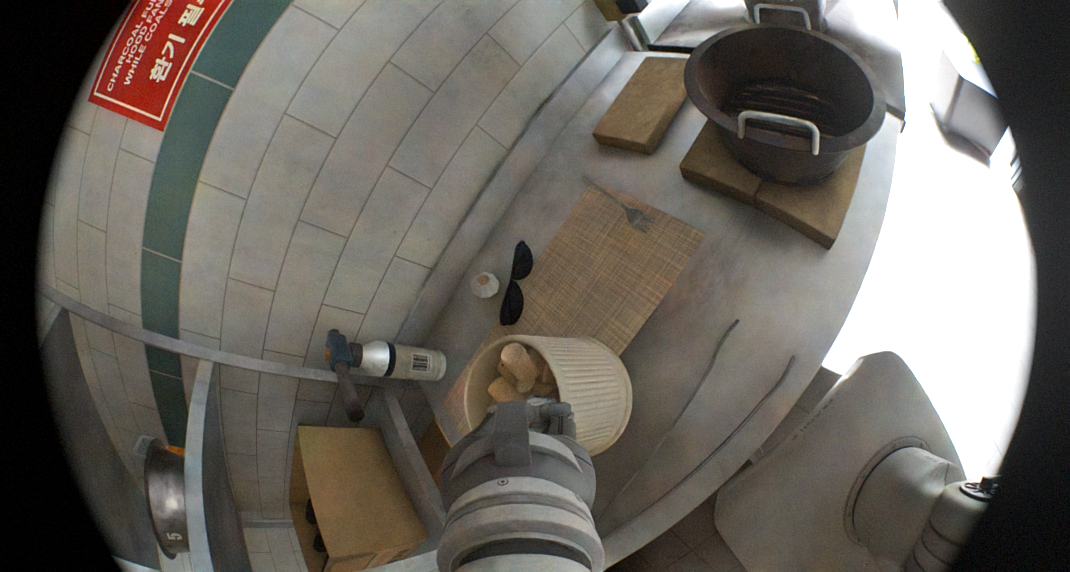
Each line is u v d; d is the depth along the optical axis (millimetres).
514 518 70
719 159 310
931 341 376
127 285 158
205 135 198
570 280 445
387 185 446
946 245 341
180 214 217
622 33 504
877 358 163
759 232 290
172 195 193
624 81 484
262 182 304
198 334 309
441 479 117
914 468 60
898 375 127
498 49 406
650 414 322
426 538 377
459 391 532
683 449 284
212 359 294
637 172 420
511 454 104
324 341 517
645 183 407
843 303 208
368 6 246
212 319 325
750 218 300
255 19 149
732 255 308
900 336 493
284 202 345
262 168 293
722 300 305
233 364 327
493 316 528
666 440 300
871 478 106
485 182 560
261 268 365
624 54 505
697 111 373
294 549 559
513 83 465
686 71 247
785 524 156
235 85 193
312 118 306
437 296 599
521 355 265
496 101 470
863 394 157
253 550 423
